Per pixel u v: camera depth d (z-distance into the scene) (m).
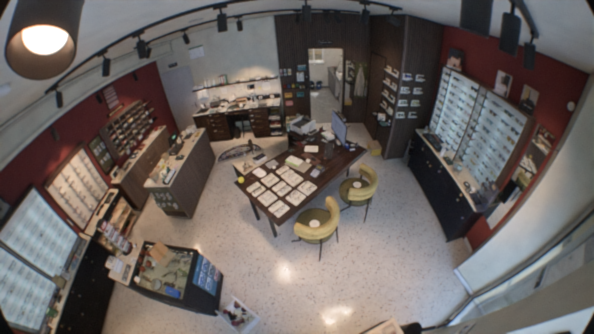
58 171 1.291
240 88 4.647
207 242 2.766
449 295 1.719
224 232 2.919
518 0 0.202
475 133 2.069
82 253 1.402
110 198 2.364
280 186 2.597
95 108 2.171
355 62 4.236
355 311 1.881
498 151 1.627
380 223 2.865
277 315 1.919
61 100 0.904
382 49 3.301
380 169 3.833
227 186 3.737
